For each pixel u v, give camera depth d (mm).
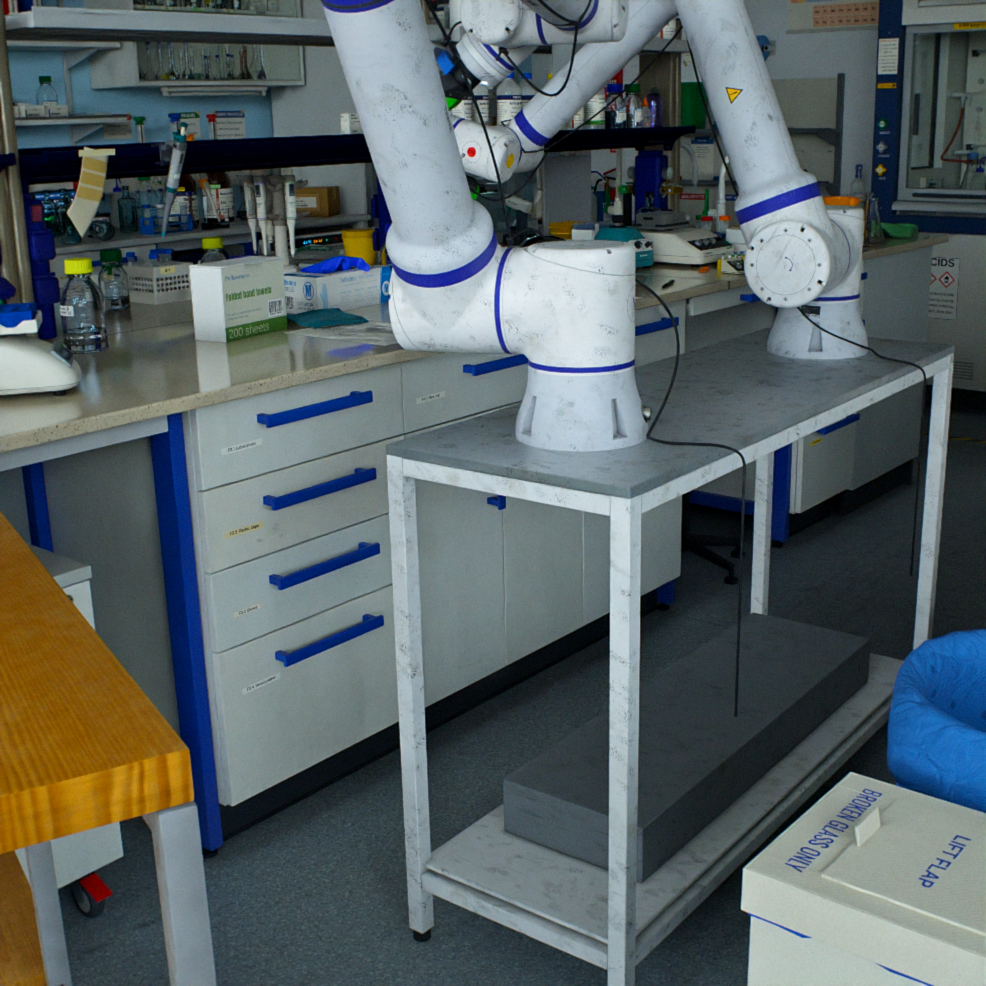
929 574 2742
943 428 2649
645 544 3333
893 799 1389
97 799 704
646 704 2435
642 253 3621
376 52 1561
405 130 1649
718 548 4067
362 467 2485
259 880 2336
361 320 2796
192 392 2116
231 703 2323
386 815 2549
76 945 2153
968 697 1700
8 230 2563
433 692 2764
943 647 1666
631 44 2519
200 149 2774
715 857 2107
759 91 2287
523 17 1961
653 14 2476
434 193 1730
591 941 1923
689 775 2169
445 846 2160
